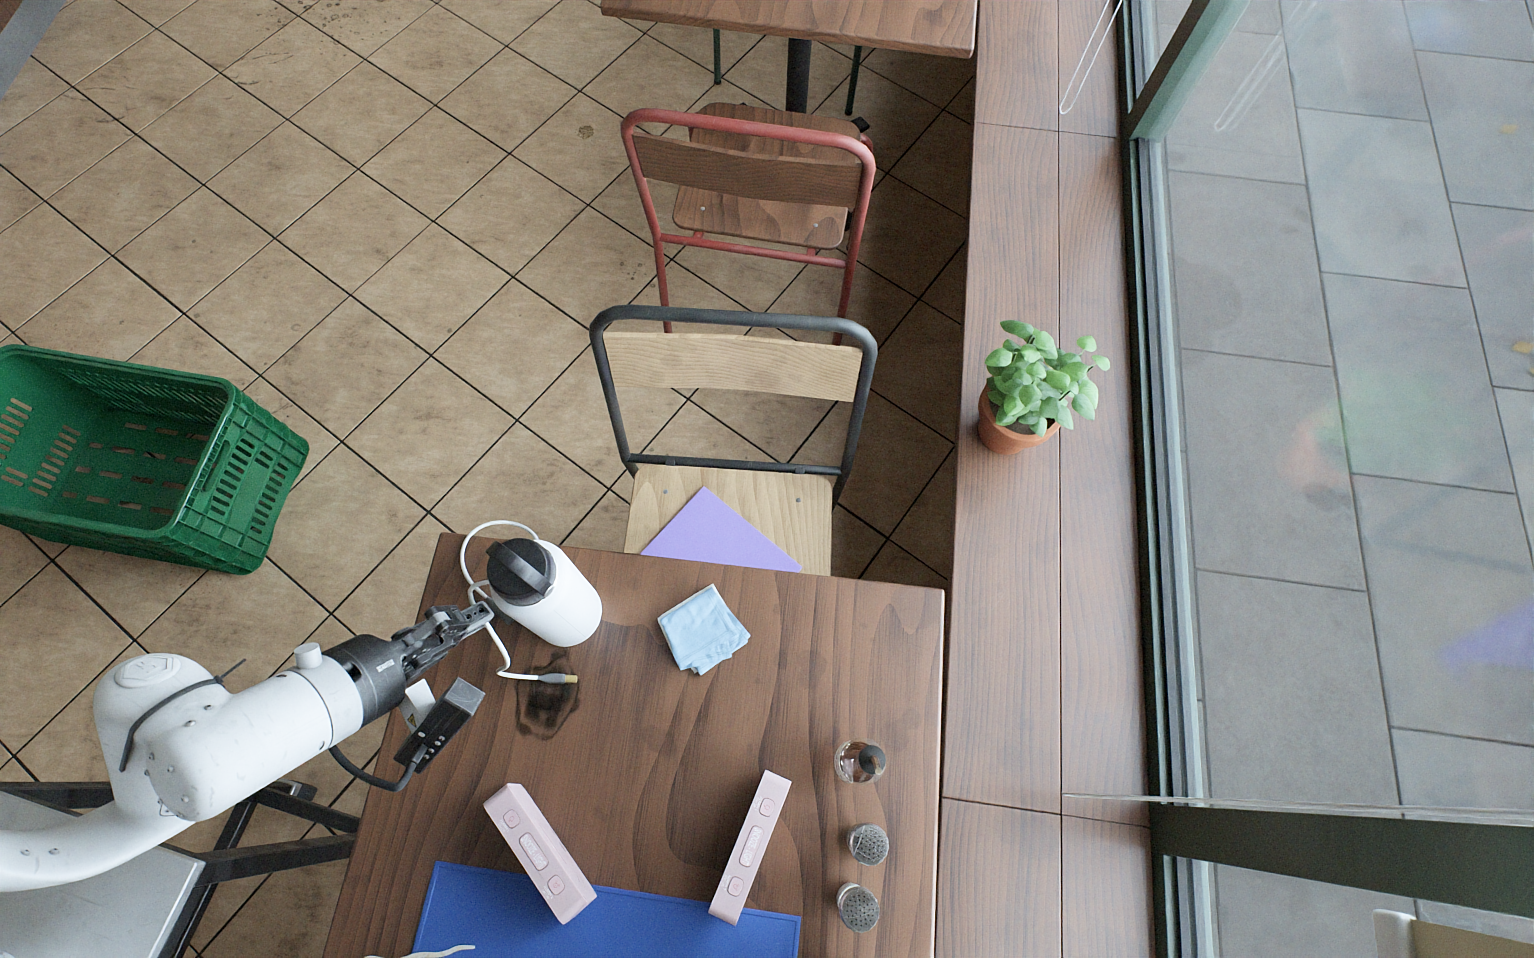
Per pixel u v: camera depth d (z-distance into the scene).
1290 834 0.792
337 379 2.009
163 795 0.579
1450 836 0.611
